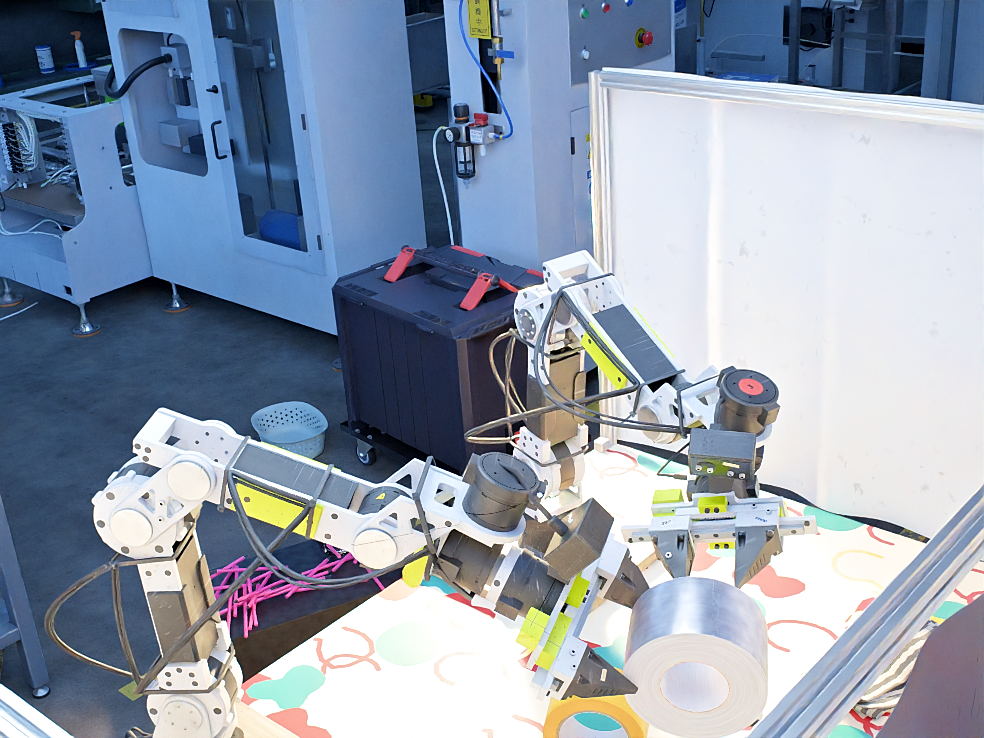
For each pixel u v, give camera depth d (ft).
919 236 5.388
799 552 5.839
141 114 15.545
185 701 4.221
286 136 15.580
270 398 13.702
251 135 16.052
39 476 12.426
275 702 5.115
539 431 5.427
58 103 28.792
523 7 10.985
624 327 4.925
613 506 6.319
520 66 11.247
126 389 14.172
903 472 5.865
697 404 4.541
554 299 4.899
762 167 5.764
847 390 5.846
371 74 13.328
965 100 19.392
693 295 6.319
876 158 5.370
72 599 10.425
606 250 6.404
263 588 8.830
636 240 6.410
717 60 22.990
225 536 11.165
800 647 5.209
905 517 5.943
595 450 6.861
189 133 15.294
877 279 5.579
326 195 13.275
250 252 14.514
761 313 6.055
